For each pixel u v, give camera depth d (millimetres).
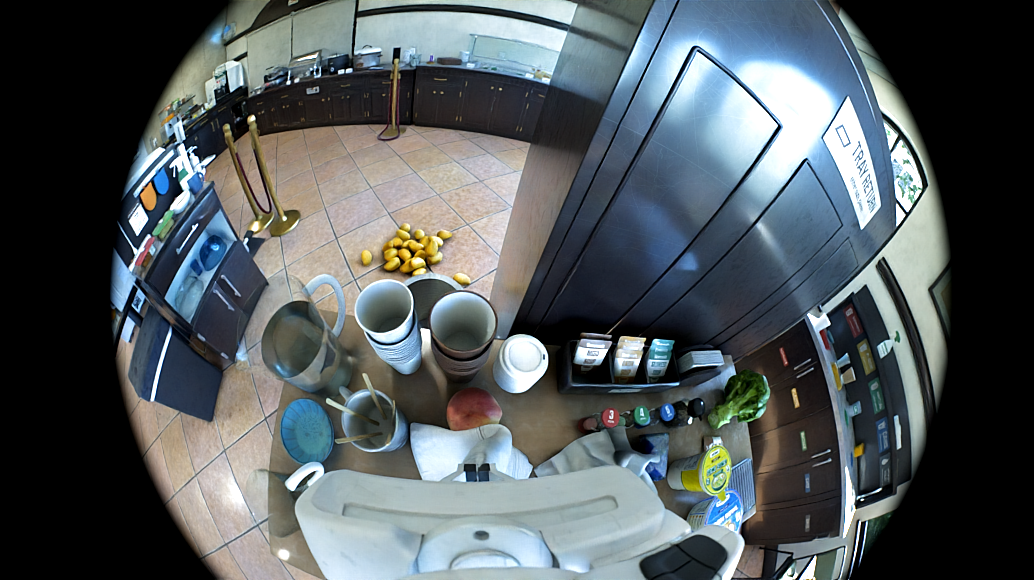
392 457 306
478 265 1655
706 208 252
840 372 825
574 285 379
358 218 1606
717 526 51
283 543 133
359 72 1823
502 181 2285
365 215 1639
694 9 82
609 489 117
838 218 207
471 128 2790
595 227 288
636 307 431
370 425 316
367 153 2107
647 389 452
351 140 2212
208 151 1221
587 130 214
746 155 185
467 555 67
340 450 280
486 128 2762
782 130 145
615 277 364
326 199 1625
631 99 167
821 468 569
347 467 269
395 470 296
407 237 1564
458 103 2449
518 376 366
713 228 276
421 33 1955
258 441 645
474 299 315
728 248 303
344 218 1570
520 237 539
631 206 261
